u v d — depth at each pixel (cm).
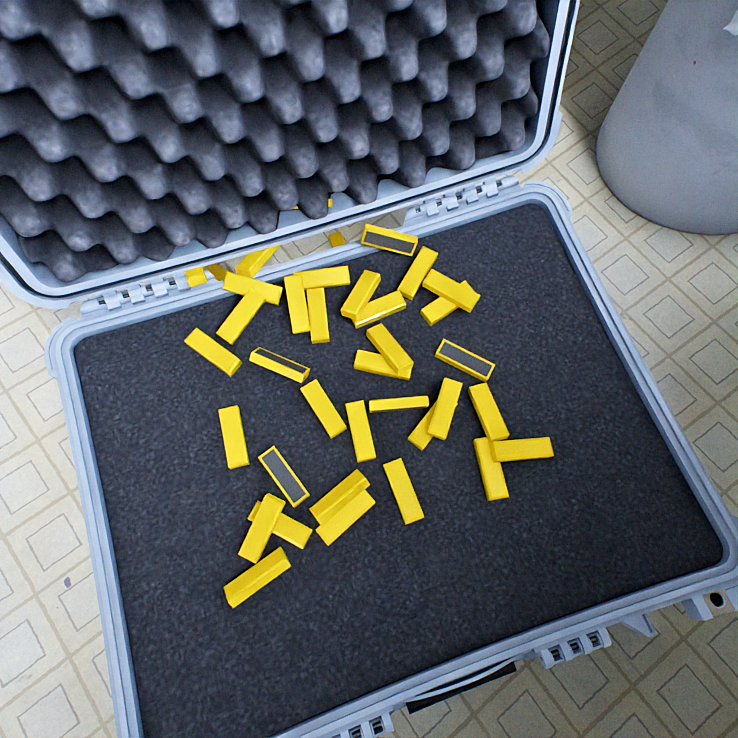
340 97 46.9
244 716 45.5
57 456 66.6
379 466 51.1
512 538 49.4
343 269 55.4
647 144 68.2
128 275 53.3
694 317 72.3
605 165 76.2
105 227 51.4
